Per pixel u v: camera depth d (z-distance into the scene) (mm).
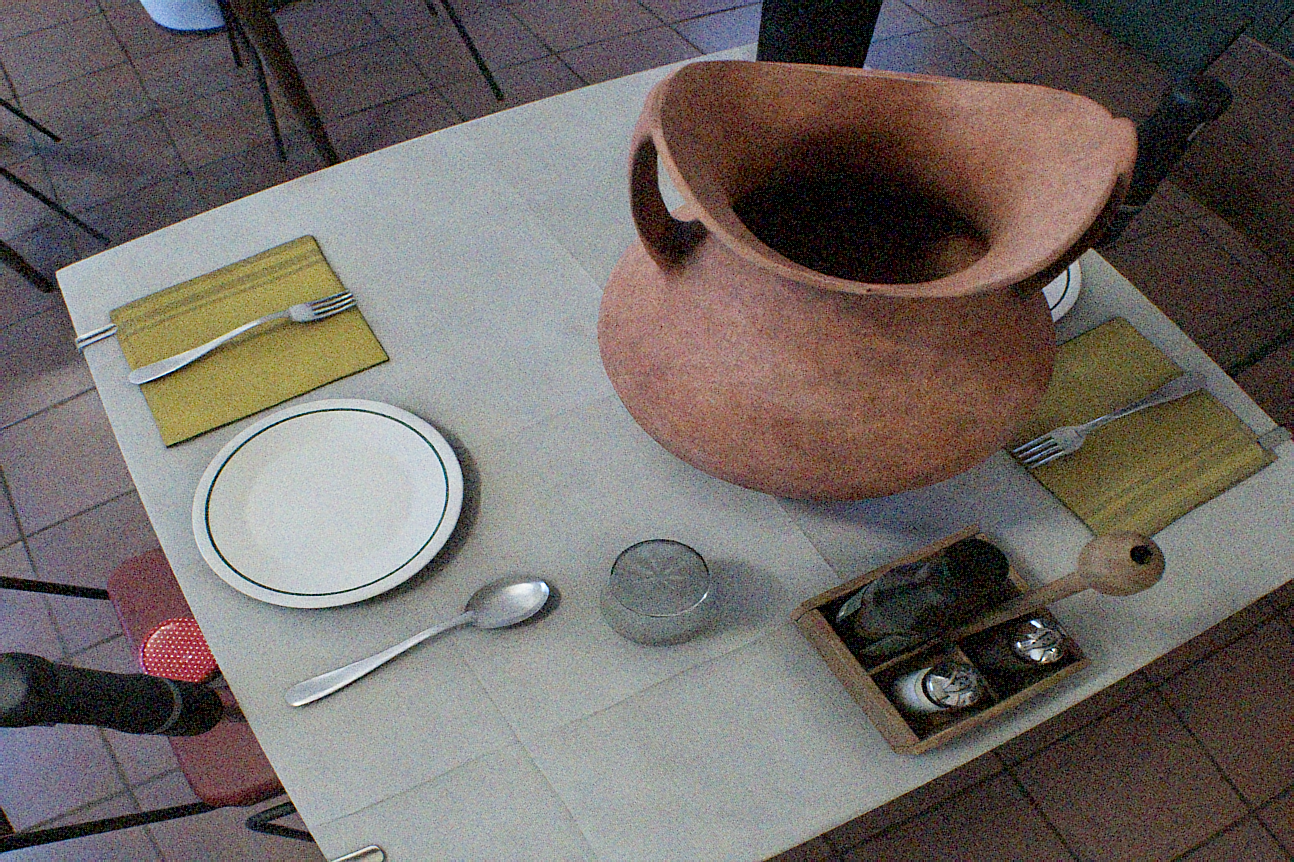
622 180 730
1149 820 1214
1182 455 628
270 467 613
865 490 445
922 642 565
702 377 418
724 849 521
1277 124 782
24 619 1323
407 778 536
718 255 387
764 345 396
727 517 607
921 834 1210
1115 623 579
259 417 637
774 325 387
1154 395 638
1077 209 311
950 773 1246
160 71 1852
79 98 1820
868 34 667
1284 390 1512
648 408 448
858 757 544
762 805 532
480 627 576
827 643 529
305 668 563
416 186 729
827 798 534
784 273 318
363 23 1912
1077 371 656
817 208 533
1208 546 601
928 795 1233
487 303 677
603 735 549
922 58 1863
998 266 324
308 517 598
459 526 604
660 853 520
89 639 1312
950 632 509
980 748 546
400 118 1767
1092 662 568
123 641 1311
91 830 691
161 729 560
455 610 580
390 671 563
